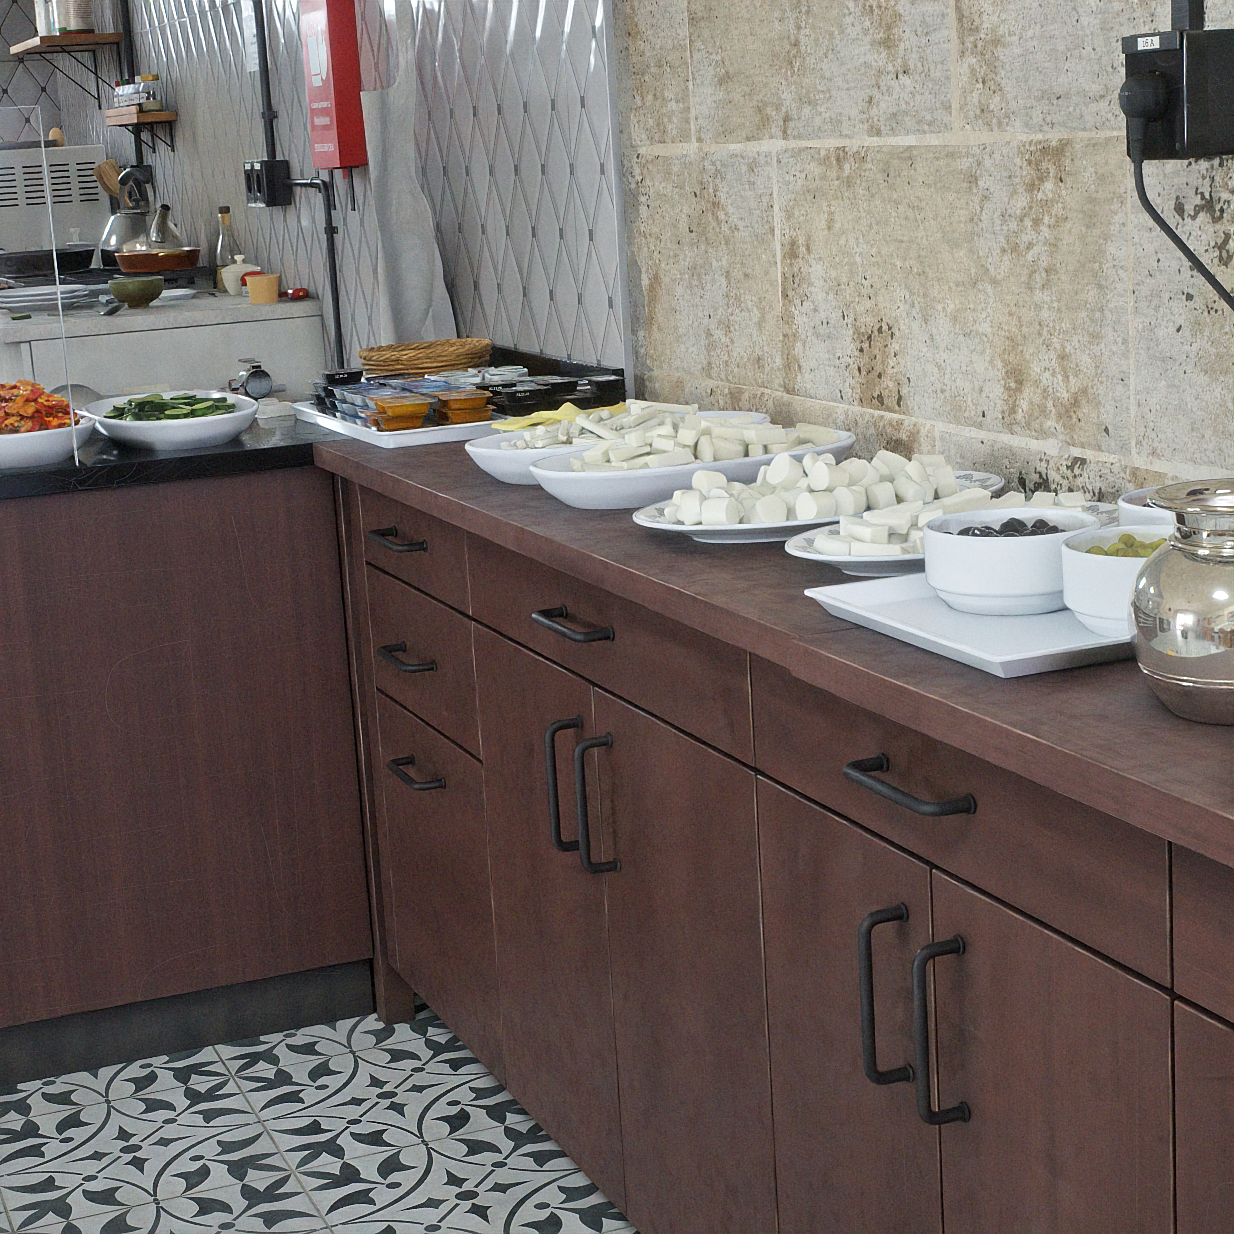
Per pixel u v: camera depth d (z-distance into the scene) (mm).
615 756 2300
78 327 4502
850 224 2569
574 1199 2711
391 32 3998
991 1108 1675
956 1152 1735
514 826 2634
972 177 2318
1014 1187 1659
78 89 6970
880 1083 1775
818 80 2598
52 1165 2889
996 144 2274
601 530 2291
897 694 1617
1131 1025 1487
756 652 1851
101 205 6253
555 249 3396
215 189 5426
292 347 4663
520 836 2618
